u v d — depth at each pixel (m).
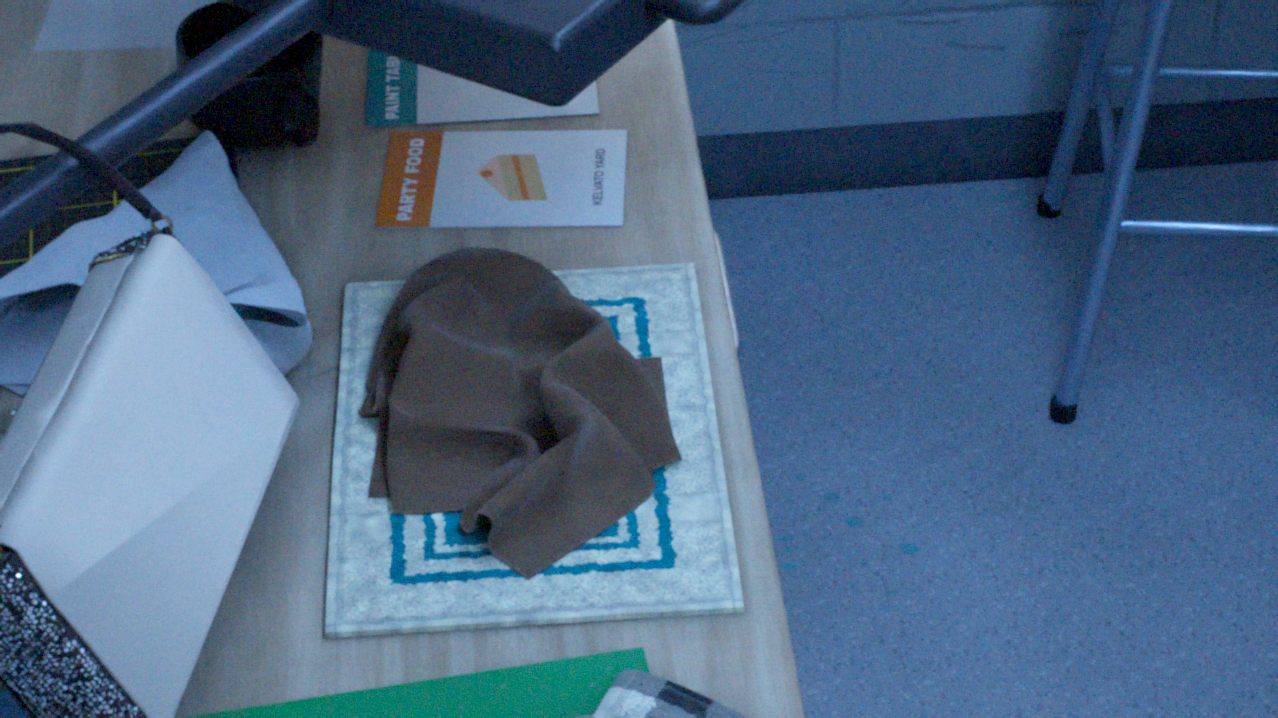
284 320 1.399
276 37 1.322
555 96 1.302
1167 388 2.685
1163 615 2.408
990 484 2.568
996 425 2.643
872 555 2.487
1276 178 2.999
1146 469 2.580
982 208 2.965
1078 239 2.909
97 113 1.595
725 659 1.190
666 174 1.522
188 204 1.459
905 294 2.833
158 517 1.170
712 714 1.143
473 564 1.241
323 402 1.354
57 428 1.136
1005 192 2.990
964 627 2.402
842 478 2.581
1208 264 2.863
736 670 1.184
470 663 1.192
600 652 1.196
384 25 1.342
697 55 2.873
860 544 2.500
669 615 1.213
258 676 1.189
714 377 1.362
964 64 2.911
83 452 1.133
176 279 1.244
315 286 1.439
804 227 2.943
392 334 1.372
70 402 1.152
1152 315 2.789
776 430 2.646
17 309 1.418
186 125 1.581
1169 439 2.617
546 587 1.226
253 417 1.268
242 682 1.186
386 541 1.257
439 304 1.359
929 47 2.893
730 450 1.313
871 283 2.851
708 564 1.237
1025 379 2.704
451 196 1.507
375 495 1.283
